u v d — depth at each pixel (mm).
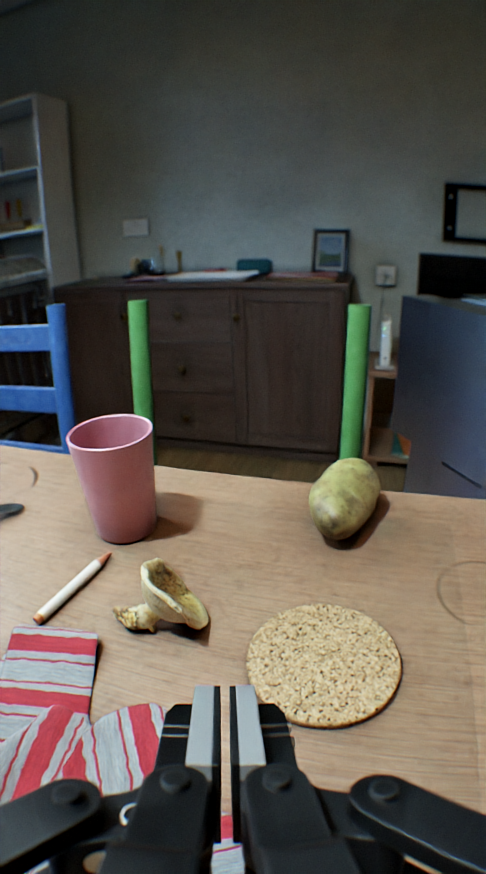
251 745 83
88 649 281
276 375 1936
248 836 66
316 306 1773
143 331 747
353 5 1540
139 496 385
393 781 68
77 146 2112
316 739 229
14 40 1913
